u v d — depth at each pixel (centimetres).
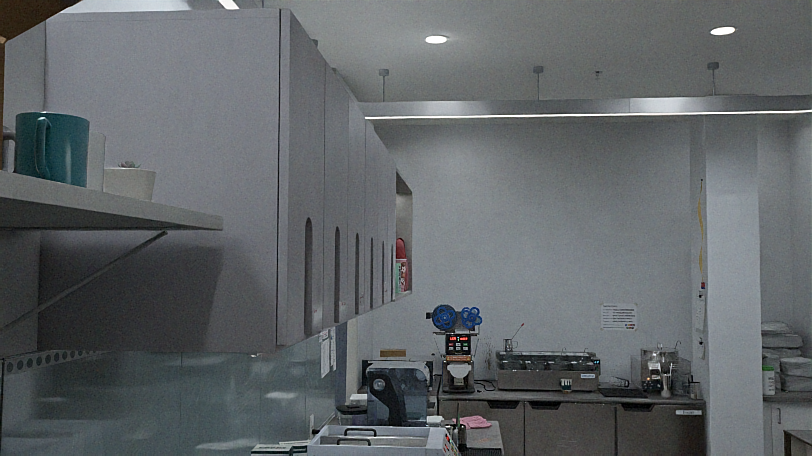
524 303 604.4
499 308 605.8
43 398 136.9
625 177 602.6
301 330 144.6
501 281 606.8
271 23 135.9
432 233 613.4
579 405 512.4
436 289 610.9
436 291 610.8
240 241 134.3
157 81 137.1
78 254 136.8
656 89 494.2
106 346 135.5
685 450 505.1
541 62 430.0
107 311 135.8
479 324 547.9
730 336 500.2
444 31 374.2
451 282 610.1
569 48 402.5
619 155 603.9
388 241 301.5
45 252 137.3
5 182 69.3
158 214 103.3
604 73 454.0
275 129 134.8
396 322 612.3
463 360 544.5
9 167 128.6
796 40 388.2
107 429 161.0
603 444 509.8
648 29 370.4
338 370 482.2
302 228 145.4
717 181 505.9
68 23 139.1
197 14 137.1
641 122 603.7
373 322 613.9
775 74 455.8
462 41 390.6
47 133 87.7
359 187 221.4
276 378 301.8
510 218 608.7
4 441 125.5
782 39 386.5
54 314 136.6
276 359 301.8
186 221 113.5
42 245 137.4
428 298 611.1
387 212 297.8
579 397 515.8
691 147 539.7
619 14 348.6
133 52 137.8
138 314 135.3
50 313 136.6
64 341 136.2
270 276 133.6
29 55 134.5
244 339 133.4
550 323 601.8
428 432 229.4
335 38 386.4
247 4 268.0
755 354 498.3
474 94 509.8
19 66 131.5
